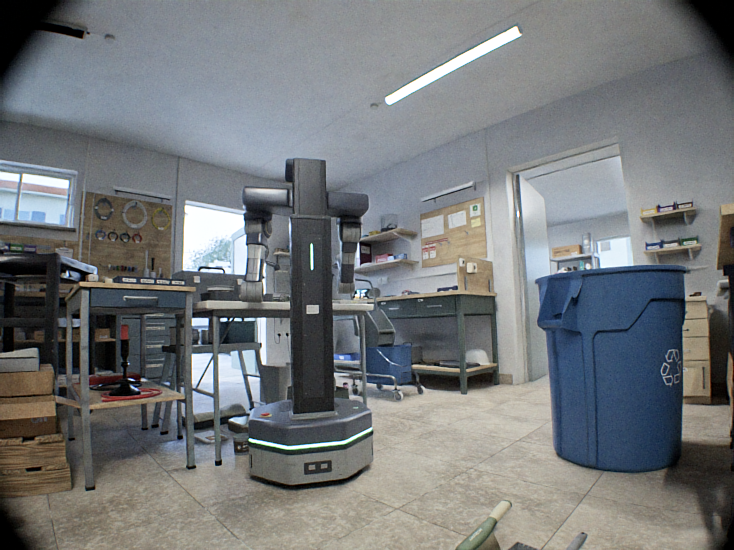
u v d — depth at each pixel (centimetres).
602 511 104.6
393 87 302.0
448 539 97.6
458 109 336.7
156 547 92.0
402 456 165.9
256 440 138.6
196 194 419.5
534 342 361.9
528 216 378.8
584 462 139.9
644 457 128.1
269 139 382.2
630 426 130.2
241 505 120.0
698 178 242.8
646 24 216.6
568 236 757.0
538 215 413.4
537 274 389.1
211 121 339.9
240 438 170.4
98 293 132.4
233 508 117.6
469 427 208.1
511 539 95.2
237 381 413.6
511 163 349.9
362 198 163.8
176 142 374.3
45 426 121.1
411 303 346.1
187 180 412.9
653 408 128.8
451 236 394.2
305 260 145.0
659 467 127.7
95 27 206.0
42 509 103.9
